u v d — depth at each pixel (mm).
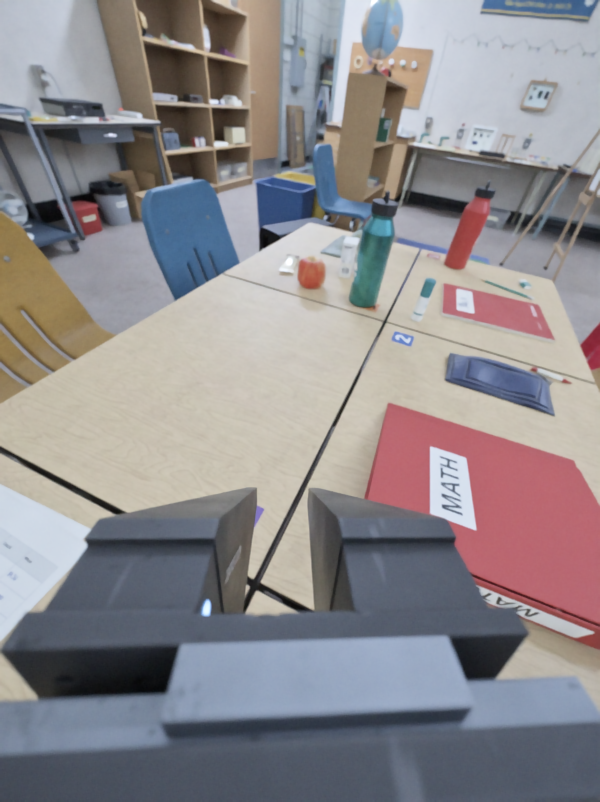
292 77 5243
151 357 538
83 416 434
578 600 286
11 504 338
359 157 2532
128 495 360
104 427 424
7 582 288
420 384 560
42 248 2390
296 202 2421
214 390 496
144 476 379
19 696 239
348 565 60
